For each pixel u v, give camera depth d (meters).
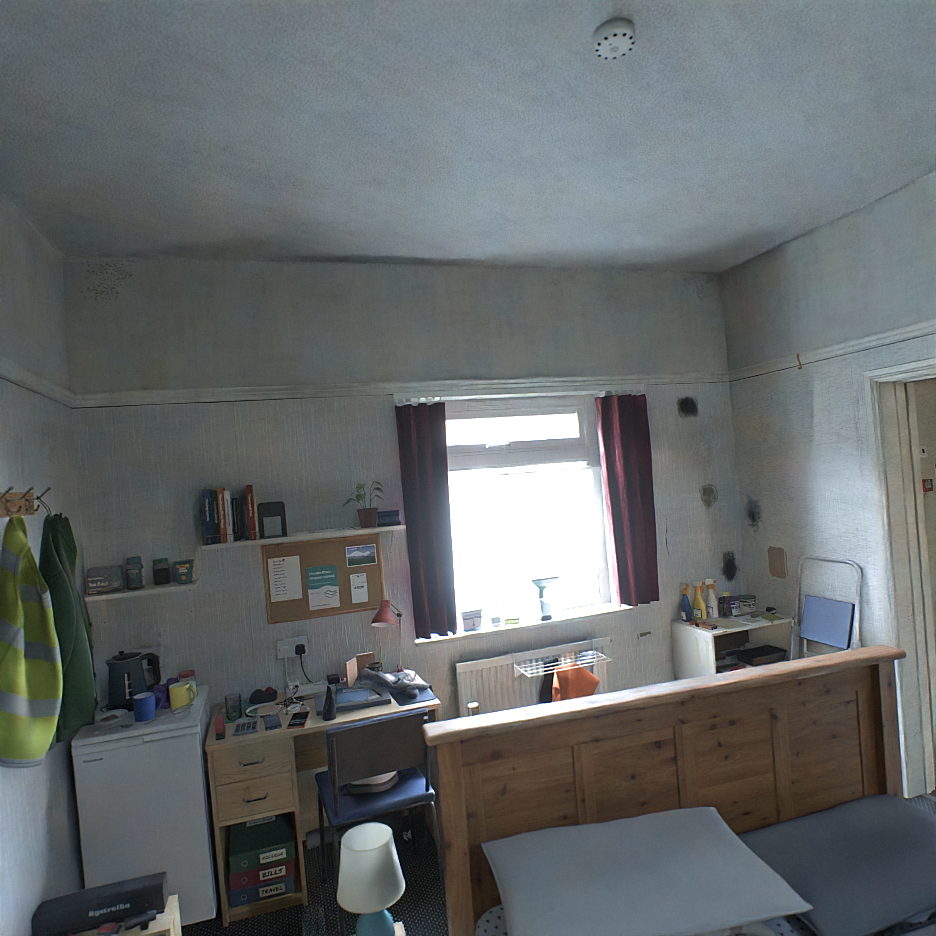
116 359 2.862
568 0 1.502
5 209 2.174
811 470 3.352
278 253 2.993
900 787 2.103
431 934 2.319
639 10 1.554
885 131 2.253
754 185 2.647
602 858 1.566
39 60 1.543
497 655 3.373
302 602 3.067
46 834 2.096
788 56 1.779
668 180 2.541
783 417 3.509
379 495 3.210
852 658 2.061
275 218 2.602
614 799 1.920
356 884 1.627
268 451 3.052
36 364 2.387
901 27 1.677
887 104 2.069
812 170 2.539
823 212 3.009
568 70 1.777
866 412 3.014
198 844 2.424
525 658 3.325
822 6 1.579
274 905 2.519
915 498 2.995
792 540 3.512
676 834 1.648
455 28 1.570
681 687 1.940
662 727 1.951
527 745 1.854
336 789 2.304
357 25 1.531
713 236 3.237
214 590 2.956
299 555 3.070
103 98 1.719
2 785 1.807
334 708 2.602
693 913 1.385
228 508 2.805
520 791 1.855
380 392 3.219
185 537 2.926
